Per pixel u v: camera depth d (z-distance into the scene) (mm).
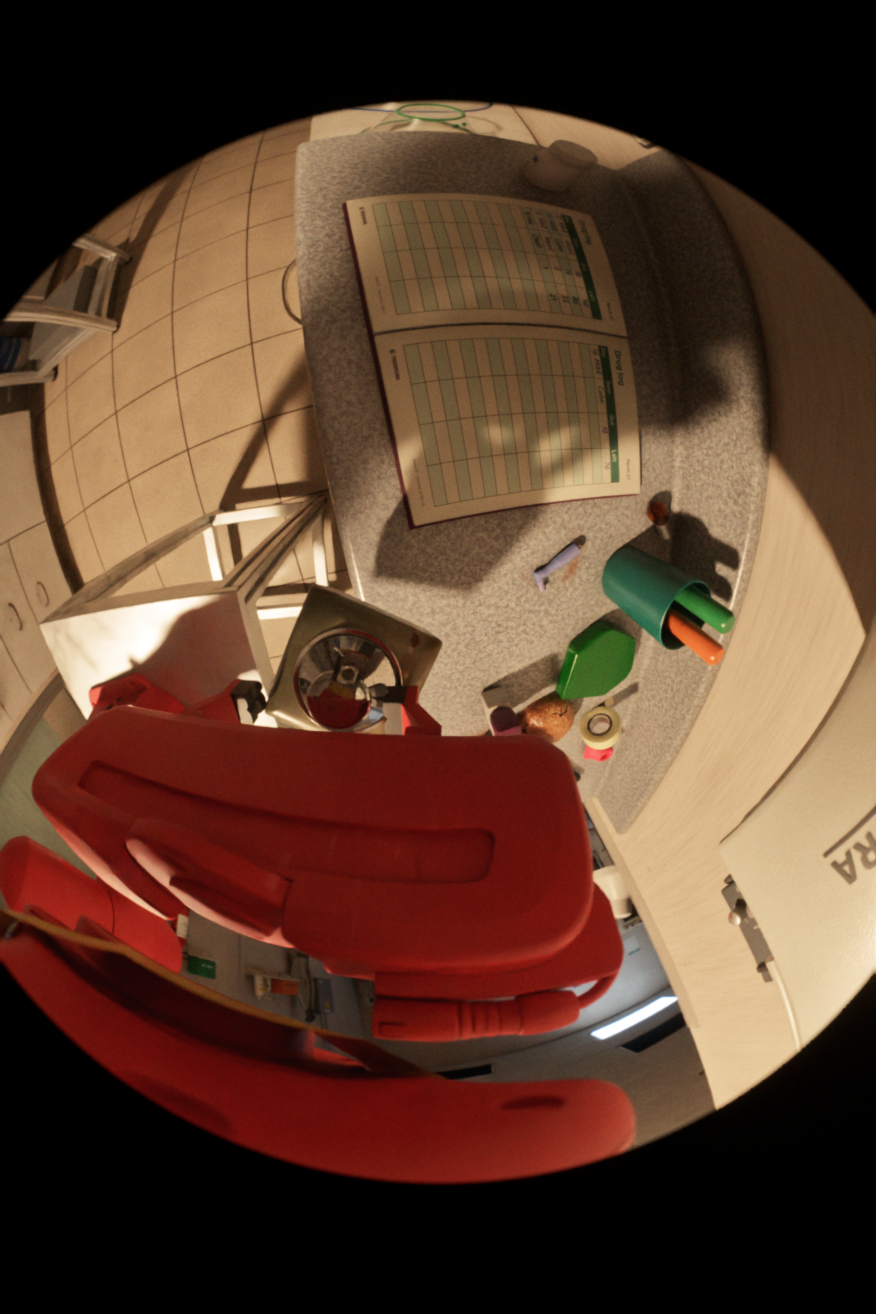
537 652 341
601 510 268
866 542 86
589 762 494
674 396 210
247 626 351
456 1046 2143
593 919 57
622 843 519
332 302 141
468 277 137
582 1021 2176
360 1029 2339
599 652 331
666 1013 1364
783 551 175
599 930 54
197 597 314
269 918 55
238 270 456
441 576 276
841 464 87
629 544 292
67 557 796
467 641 317
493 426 207
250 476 917
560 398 200
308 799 79
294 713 157
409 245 114
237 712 144
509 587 294
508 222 102
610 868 577
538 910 52
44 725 850
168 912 57
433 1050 2096
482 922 50
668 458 247
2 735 343
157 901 56
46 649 635
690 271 96
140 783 74
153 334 488
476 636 315
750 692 239
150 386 611
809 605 158
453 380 184
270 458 905
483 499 237
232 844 64
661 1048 712
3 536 370
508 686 359
